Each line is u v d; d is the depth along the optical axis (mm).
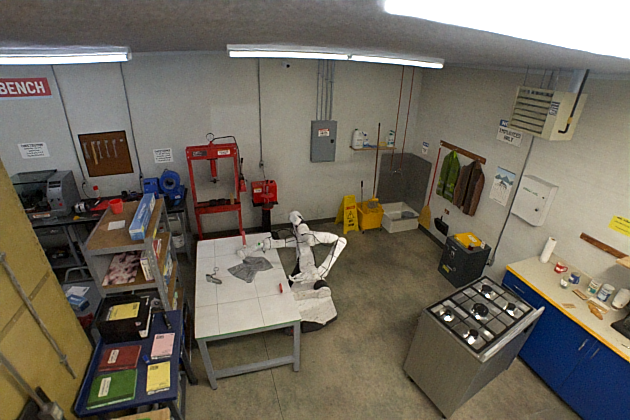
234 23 1134
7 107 3101
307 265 2912
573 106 2075
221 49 3458
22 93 3086
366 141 4701
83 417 1452
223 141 4150
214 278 2687
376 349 2978
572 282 2548
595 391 2072
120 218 2182
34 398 1123
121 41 1725
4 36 1273
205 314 2358
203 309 2406
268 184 4134
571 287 2507
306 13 888
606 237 2355
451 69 3967
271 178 4632
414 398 2481
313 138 4409
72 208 3433
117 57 2274
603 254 2389
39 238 3879
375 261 4354
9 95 3054
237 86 3871
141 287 2038
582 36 300
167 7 752
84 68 3191
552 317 2389
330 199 5132
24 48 1980
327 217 5281
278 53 2676
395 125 4864
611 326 2065
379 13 816
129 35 1409
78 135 3468
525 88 2364
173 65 3505
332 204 5191
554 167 2759
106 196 3950
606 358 1988
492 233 3662
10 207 1197
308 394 2519
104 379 1606
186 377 2588
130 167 3869
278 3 738
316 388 2575
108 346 1838
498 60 2240
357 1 677
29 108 3178
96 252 1818
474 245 3585
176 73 3559
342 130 4626
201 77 3677
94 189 3763
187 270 3999
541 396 2438
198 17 951
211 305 2453
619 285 2287
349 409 2397
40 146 3389
